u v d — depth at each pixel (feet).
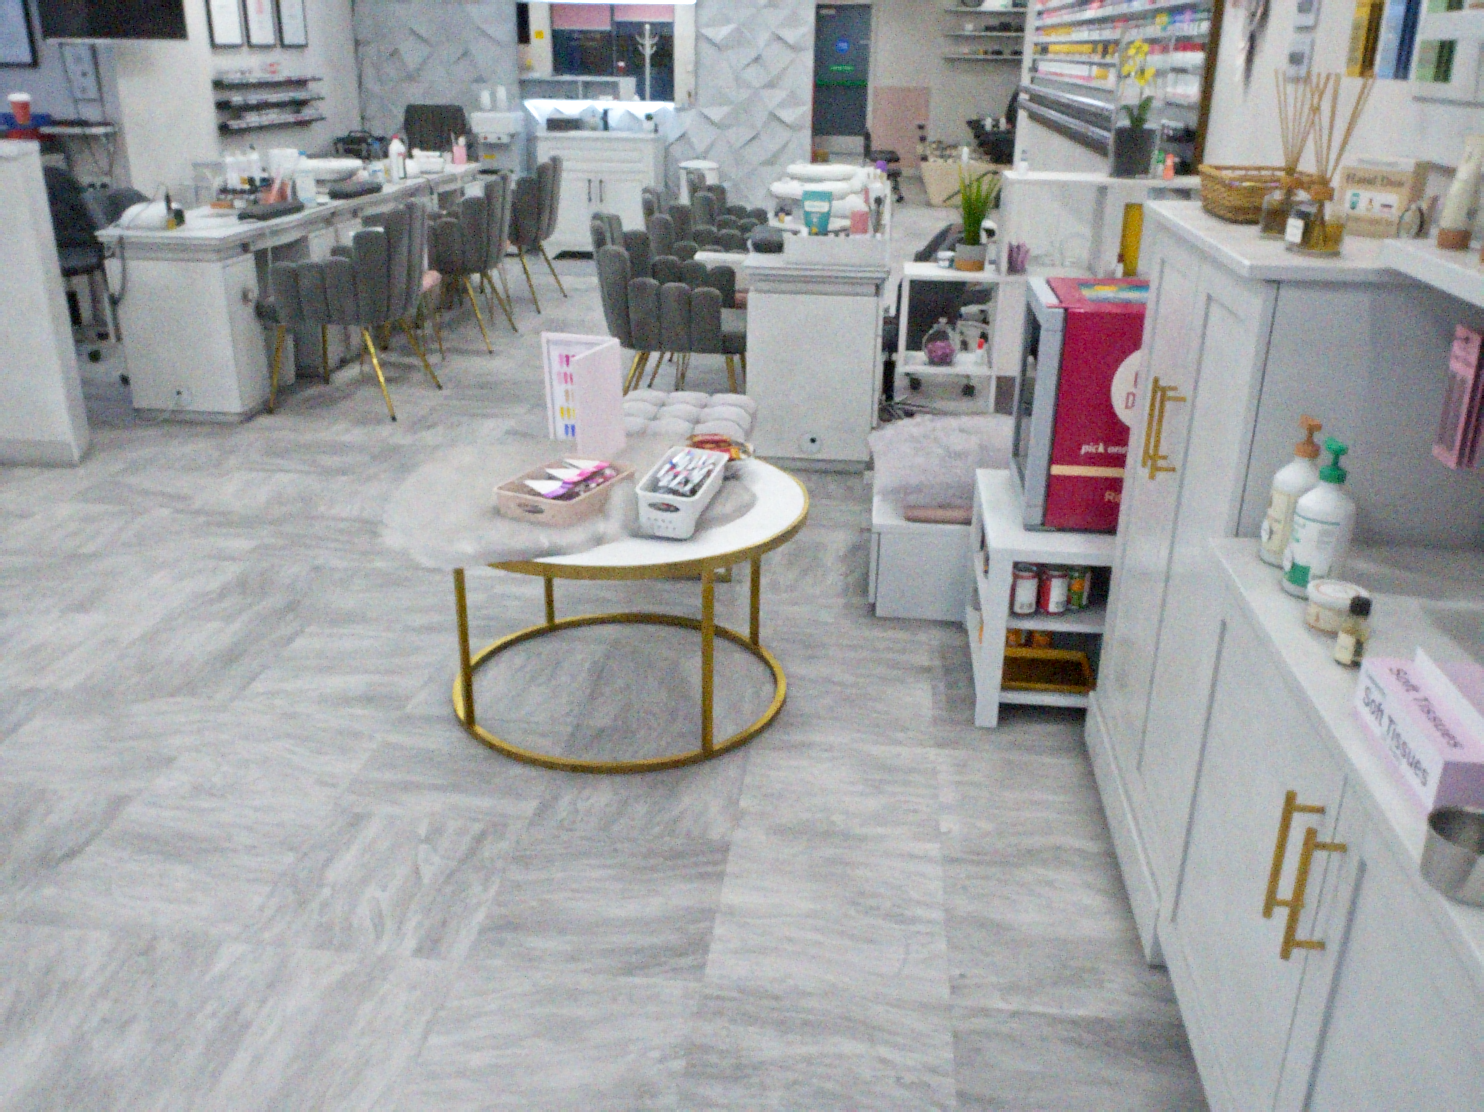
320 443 16.450
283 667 10.569
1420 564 5.958
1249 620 5.512
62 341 15.221
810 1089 6.373
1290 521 5.788
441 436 16.821
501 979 7.088
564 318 24.165
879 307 14.786
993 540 9.398
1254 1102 5.302
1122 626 8.795
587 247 30.452
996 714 9.761
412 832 8.392
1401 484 6.147
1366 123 8.361
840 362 15.065
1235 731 5.938
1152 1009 6.942
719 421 12.216
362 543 13.201
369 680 10.377
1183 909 6.681
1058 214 22.834
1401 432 6.056
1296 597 5.573
